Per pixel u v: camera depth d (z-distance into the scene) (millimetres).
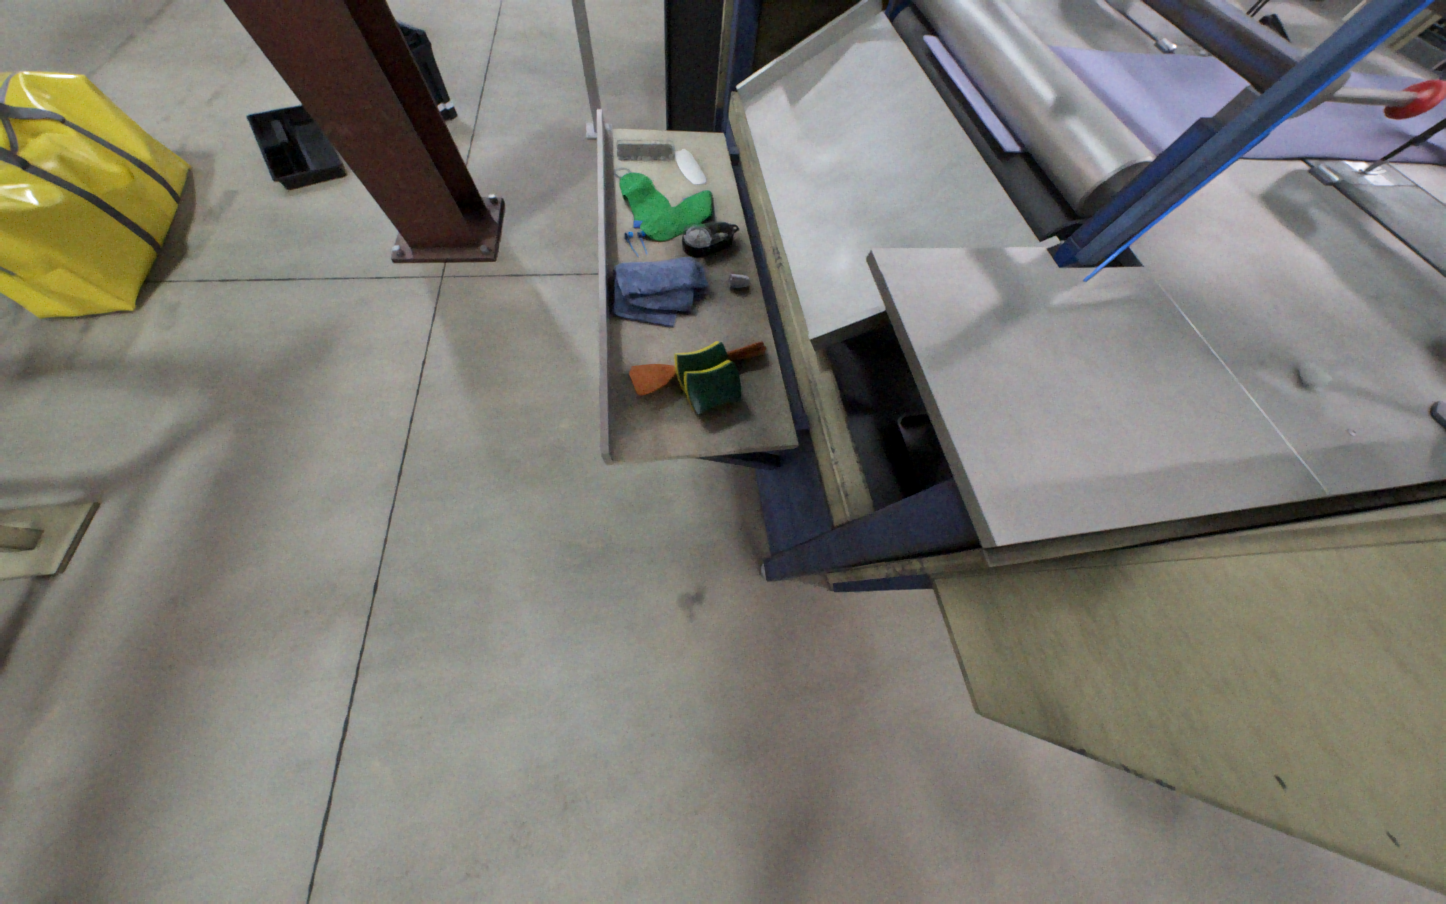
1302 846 965
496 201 1595
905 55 659
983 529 284
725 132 1103
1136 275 423
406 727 877
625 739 911
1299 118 647
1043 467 305
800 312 707
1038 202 484
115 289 1195
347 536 1030
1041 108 464
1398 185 586
